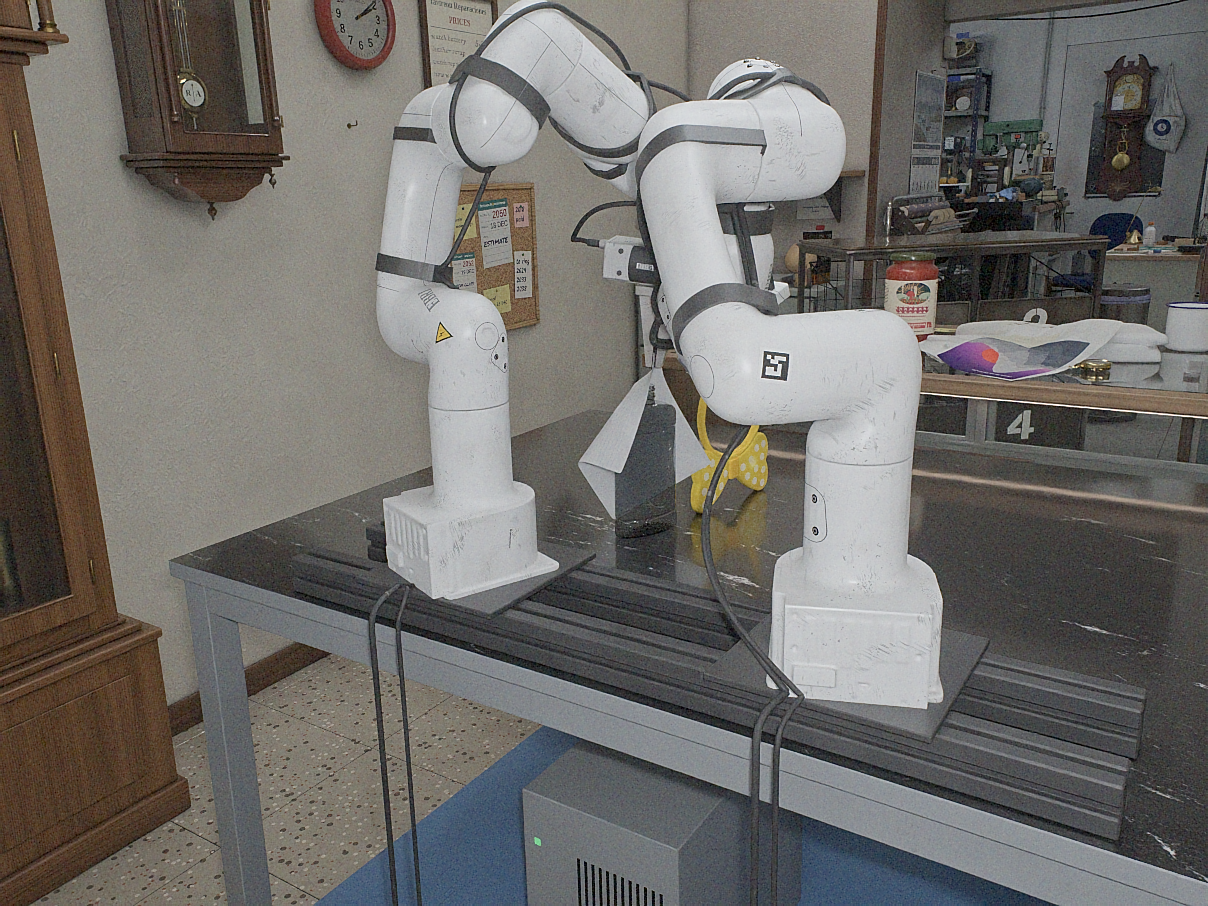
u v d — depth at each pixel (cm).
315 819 201.5
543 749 181.7
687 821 110.0
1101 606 99.5
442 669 97.4
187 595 119.9
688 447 125.2
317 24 242.9
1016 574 107.8
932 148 418.4
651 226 76.0
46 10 165.8
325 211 252.7
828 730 75.3
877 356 70.3
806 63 371.6
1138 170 753.3
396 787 211.1
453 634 95.6
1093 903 66.5
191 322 224.7
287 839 195.7
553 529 125.5
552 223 334.3
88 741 186.7
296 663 262.0
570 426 178.7
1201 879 61.6
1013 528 121.6
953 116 815.2
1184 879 62.0
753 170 77.2
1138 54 726.3
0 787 174.3
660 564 113.0
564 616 90.6
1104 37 747.9
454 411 94.0
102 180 204.1
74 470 181.7
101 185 204.0
